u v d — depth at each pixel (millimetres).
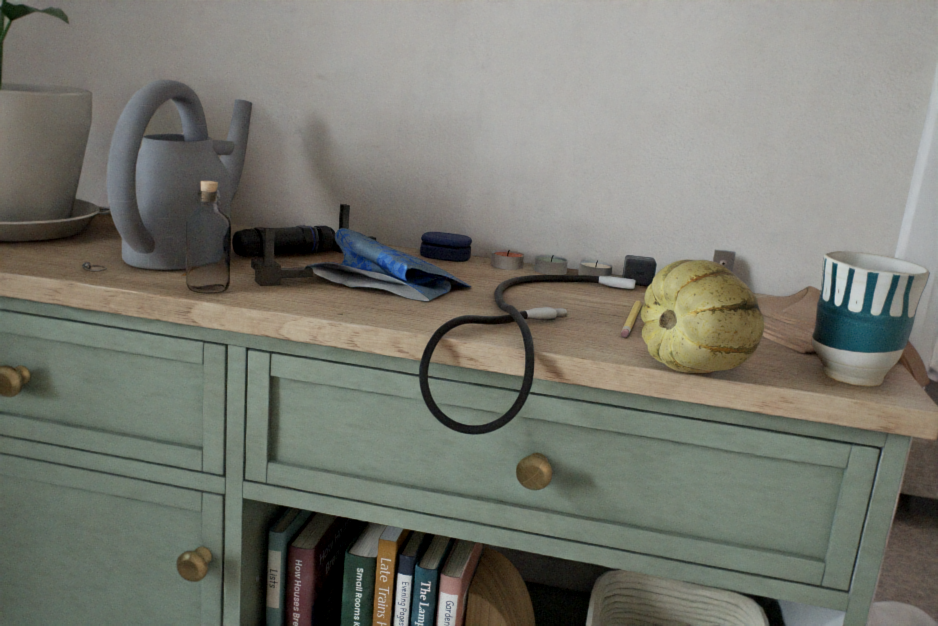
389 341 771
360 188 1127
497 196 1094
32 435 893
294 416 835
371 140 1109
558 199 1079
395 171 1112
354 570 906
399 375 795
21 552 942
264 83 1119
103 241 992
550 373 748
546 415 775
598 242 1082
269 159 1143
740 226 1043
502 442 798
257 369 822
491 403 783
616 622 1064
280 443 845
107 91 1166
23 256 897
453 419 802
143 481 880
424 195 1112
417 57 1072
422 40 1066
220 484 862
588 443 781
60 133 946
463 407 797
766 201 1031
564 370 745
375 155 1113
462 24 1052
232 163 1026
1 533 941
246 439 843
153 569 912
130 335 841
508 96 1061
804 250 1035
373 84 1091
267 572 926
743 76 1003
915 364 825
